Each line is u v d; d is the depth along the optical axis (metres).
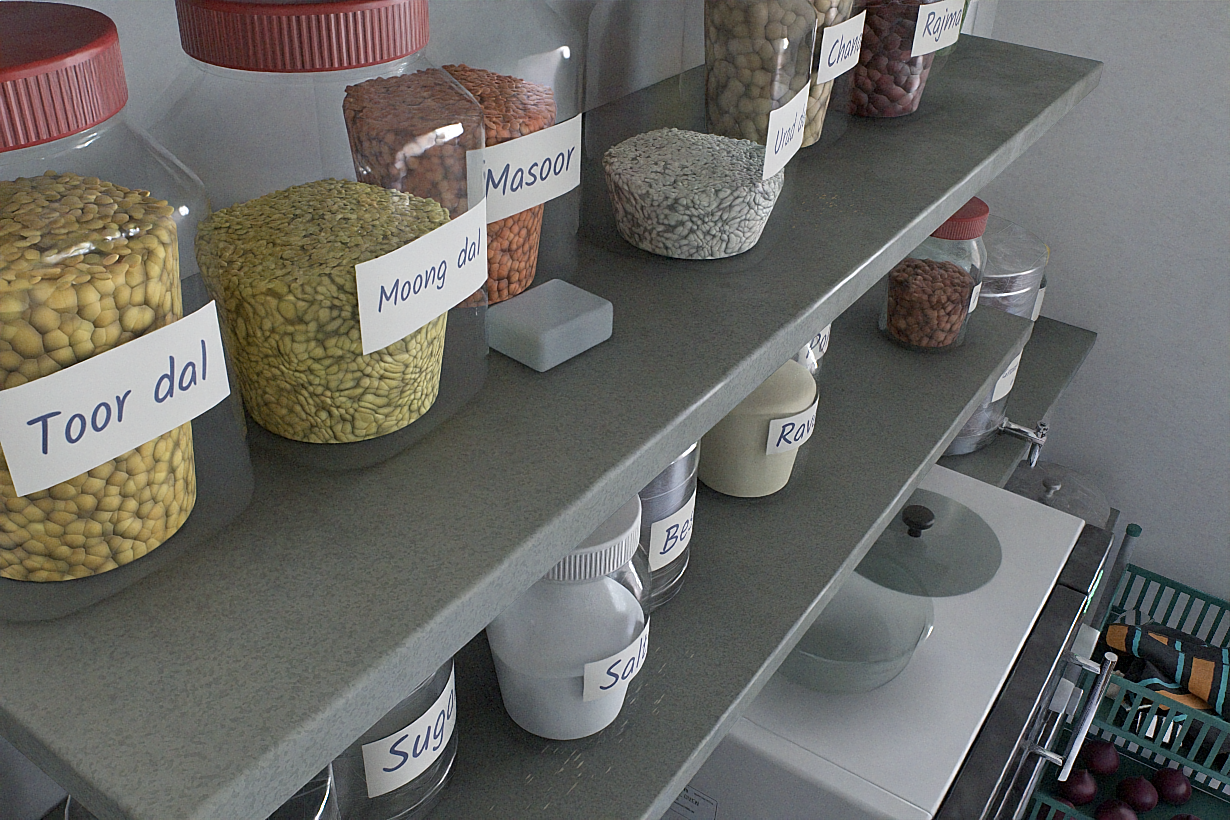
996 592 1.011
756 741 0.855
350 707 0.310
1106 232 1.520
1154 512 1.659
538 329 0.487
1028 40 1.468
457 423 0.422
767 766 0.849
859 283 0.563
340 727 0.309
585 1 0.706
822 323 0.536
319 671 0.313
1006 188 1.574
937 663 0.933
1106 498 1.584
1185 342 1.523
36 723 0.292
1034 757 1.182
